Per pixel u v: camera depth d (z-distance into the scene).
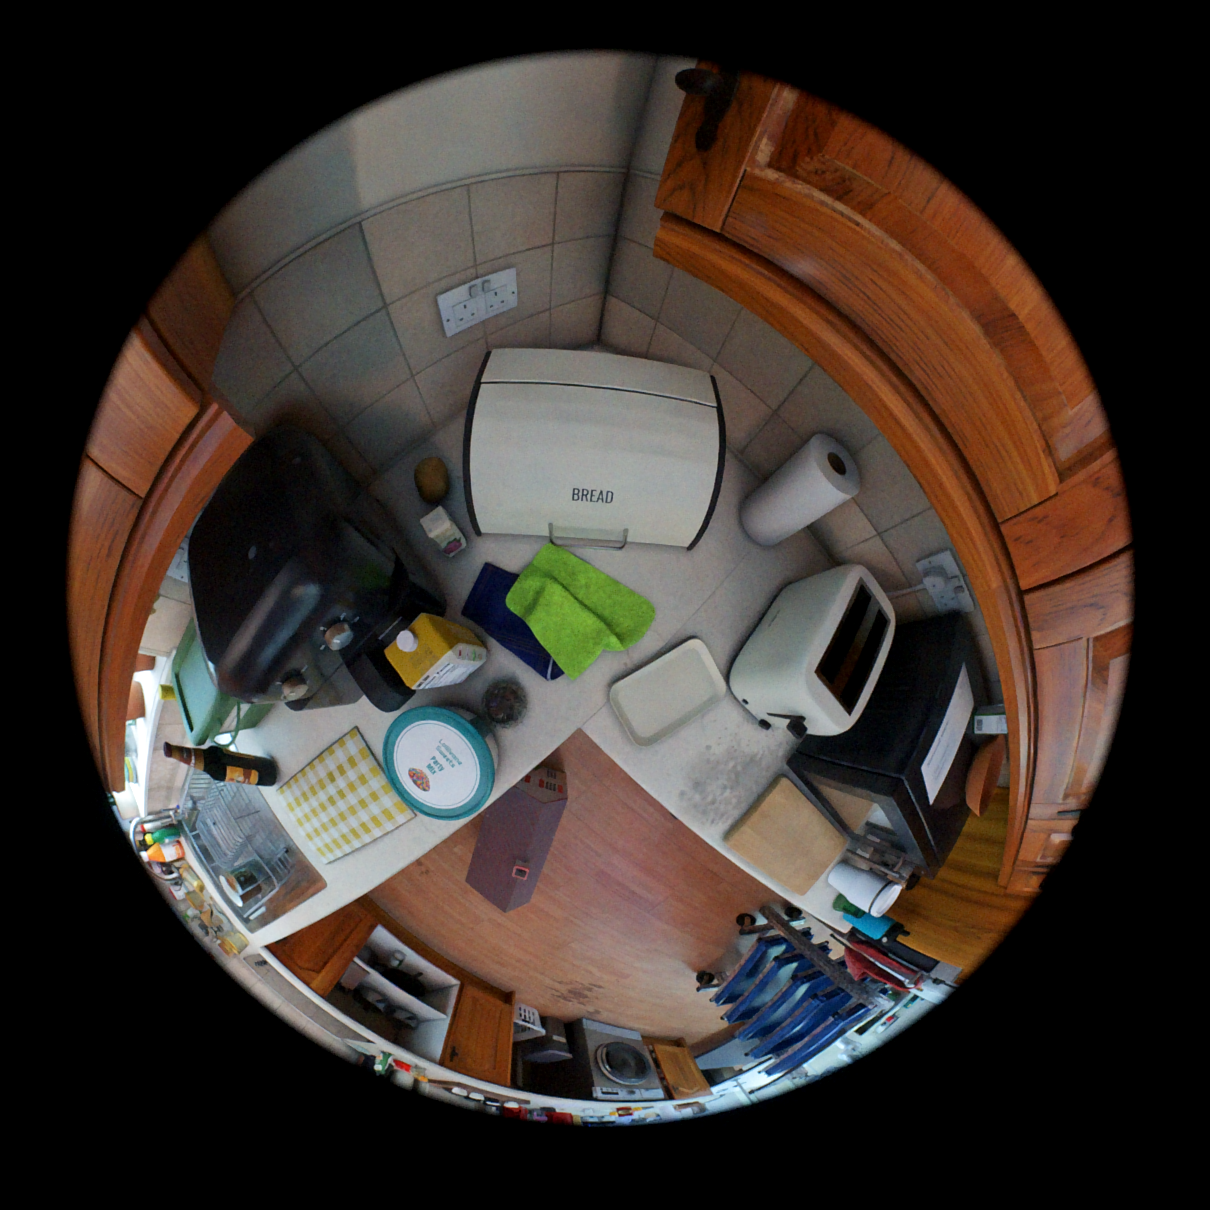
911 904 0.288
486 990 0.768
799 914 1.038
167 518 0.063
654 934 1.074
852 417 0.376
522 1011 0.720
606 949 1.022
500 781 0.446
